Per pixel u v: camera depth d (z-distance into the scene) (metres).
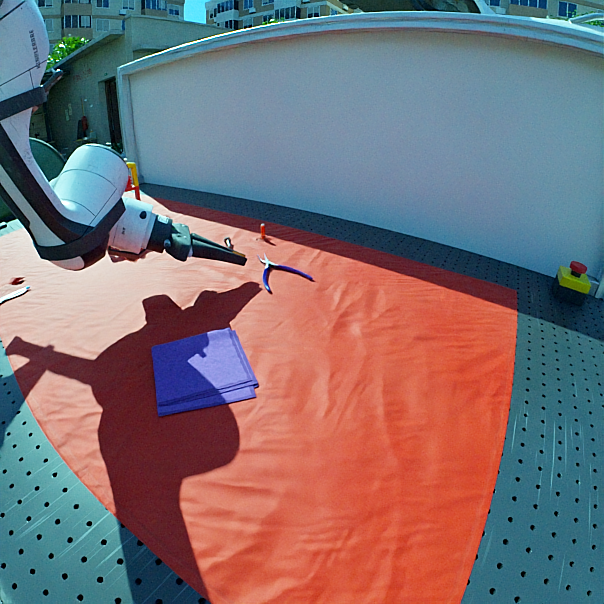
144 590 0.186
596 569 0.175
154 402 0.360
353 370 0.422
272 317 0.519
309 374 0.414
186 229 0.558
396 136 0.761
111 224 0.385
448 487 0.277
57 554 0.192
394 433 0.336
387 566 0.216
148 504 0.253
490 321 0.522
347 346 0.464
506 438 0.322
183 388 0.377
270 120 0.933
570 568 0.185
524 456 0.299
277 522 0.251
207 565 0.212
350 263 0.695
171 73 1.052
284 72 0.833
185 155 1.203
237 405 0.366
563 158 0.566
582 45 0.408
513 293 0.609
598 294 0.601
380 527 0.247
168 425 0.334
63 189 0.336
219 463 0.299
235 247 0.753
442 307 0.557
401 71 0.675
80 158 0.355
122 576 0.192
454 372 0.418
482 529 0.236
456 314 0.539
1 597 0.139
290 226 0.885
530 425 0.334
